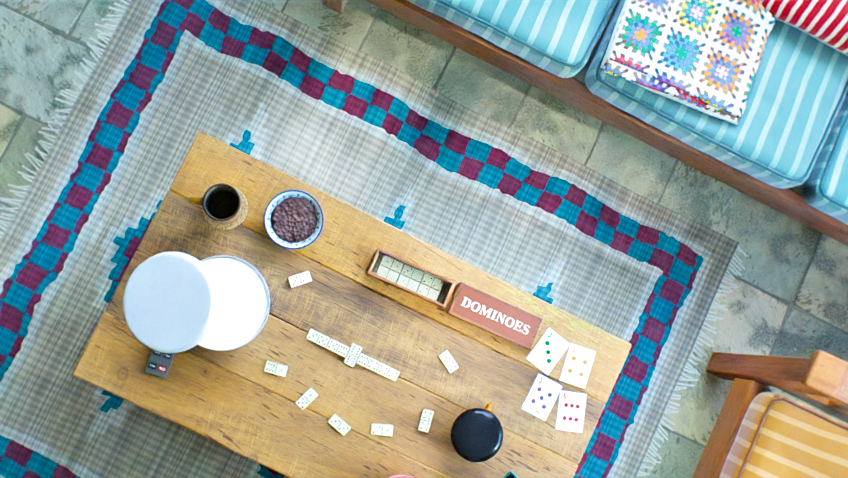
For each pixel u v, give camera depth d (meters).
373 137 2.733
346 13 2.762
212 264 2.113
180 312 1.850
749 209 2.843
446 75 2.778
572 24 2.385
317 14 2.753
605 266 2.776
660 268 2.791
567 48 2.383
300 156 2.709
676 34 2.386
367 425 2.221
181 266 1.856
